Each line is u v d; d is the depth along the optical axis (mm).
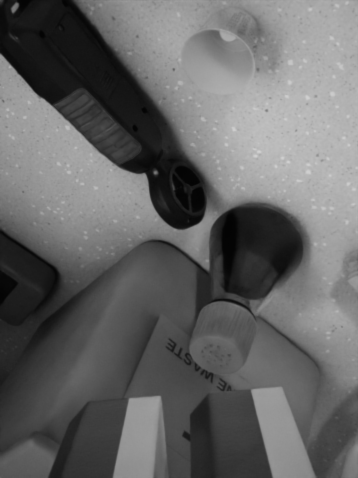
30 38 565
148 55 613
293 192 649
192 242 707
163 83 623
